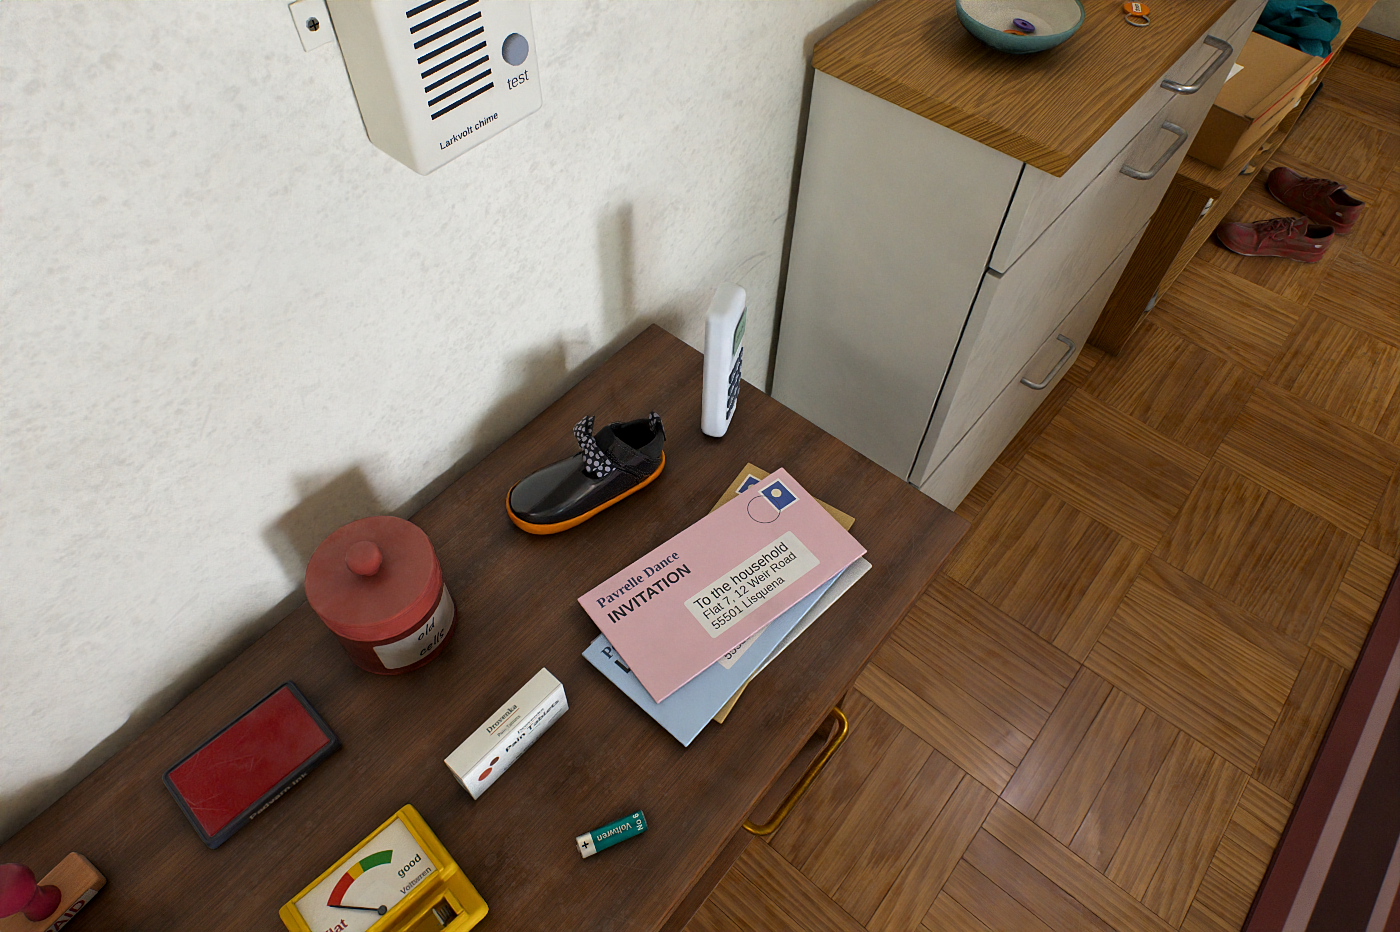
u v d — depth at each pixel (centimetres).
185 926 58.4
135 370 51.6
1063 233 103.6
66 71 40.9
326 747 64.4
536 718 63.3
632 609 71.0
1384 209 233.8
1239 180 232.1
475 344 74.3
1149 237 177.7
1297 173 234.8
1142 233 160.6
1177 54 88.8
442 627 68.5
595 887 60.2
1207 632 160.6
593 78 68.0
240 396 58.5
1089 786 144.0
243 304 54.9
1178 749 147.9
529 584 73.7
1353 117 258.9
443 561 74.9
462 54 50.8
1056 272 113.9
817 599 72.3
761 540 75.1
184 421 56.1
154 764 64.5
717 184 90.4
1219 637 160.1
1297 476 181.7
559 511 74.6
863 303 106.1
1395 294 214.6
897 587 74.2
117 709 65.1
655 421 75.8
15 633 54.9
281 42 47.9
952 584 165.4
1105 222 122.4
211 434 58.3
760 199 99.2
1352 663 157.6
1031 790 143.4
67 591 56.2
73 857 59.0
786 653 70.6
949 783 143.9
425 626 65.9
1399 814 141.8
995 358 113.3
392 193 59.1
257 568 68.5
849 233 100.6
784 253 111.7
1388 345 204.3
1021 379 141.2
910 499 79.5
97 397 50.7
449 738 66.0
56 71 40.6
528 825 62.5
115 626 60.8
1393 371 199.5
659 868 61.0
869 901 133.3
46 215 43.5
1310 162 245.6
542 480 75.1
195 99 46.0
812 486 80.1
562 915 59.2
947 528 77.8
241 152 49.5
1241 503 177.5
